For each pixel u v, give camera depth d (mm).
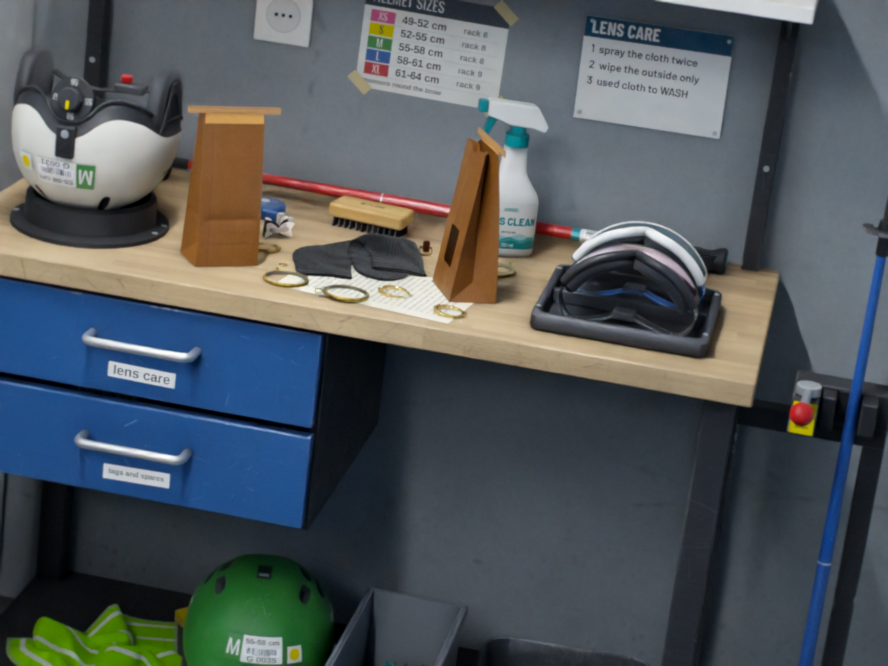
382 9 3393
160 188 3398
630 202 3407
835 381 3078
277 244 3205
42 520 3655
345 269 3118
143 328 3037
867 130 3311
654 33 3323
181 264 3071
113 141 3038
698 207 3390
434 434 3572
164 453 3084
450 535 3616
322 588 3396
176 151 3171
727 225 3390
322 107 3453
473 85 3400
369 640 3497
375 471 3608
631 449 3518
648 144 3377
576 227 3434
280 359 3013
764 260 3395
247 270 3080
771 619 3556
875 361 3407
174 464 3045
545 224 3352
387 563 3650
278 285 3028
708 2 3014
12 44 3407
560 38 3356
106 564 3744
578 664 3359
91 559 3747
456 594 3643
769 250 3389
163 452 3084
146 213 3152
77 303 3045
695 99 3339
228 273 3058
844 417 3058
